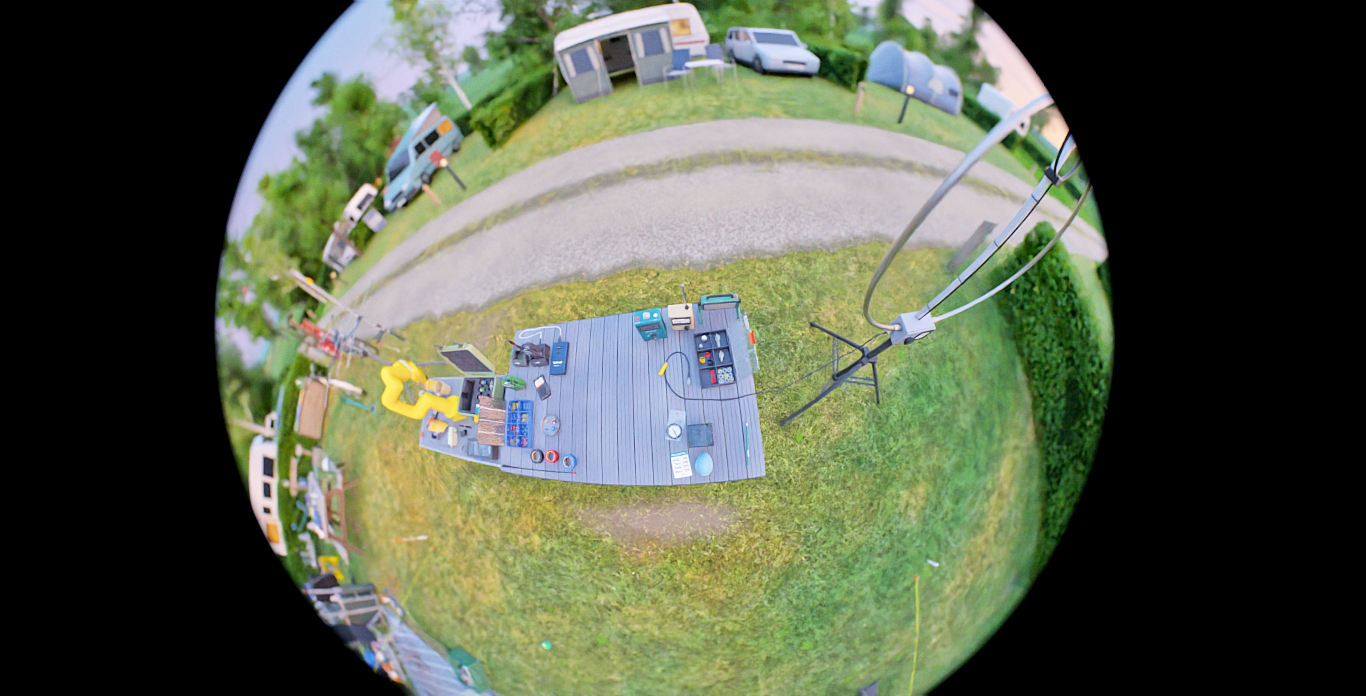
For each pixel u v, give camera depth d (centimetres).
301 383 192.5
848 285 169.2
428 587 100.8
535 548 125.6
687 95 421.9
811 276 179.1
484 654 68.4
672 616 94.7
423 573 109.0
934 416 111.9
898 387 128.9
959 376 115.2
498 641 80.1
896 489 100.4
